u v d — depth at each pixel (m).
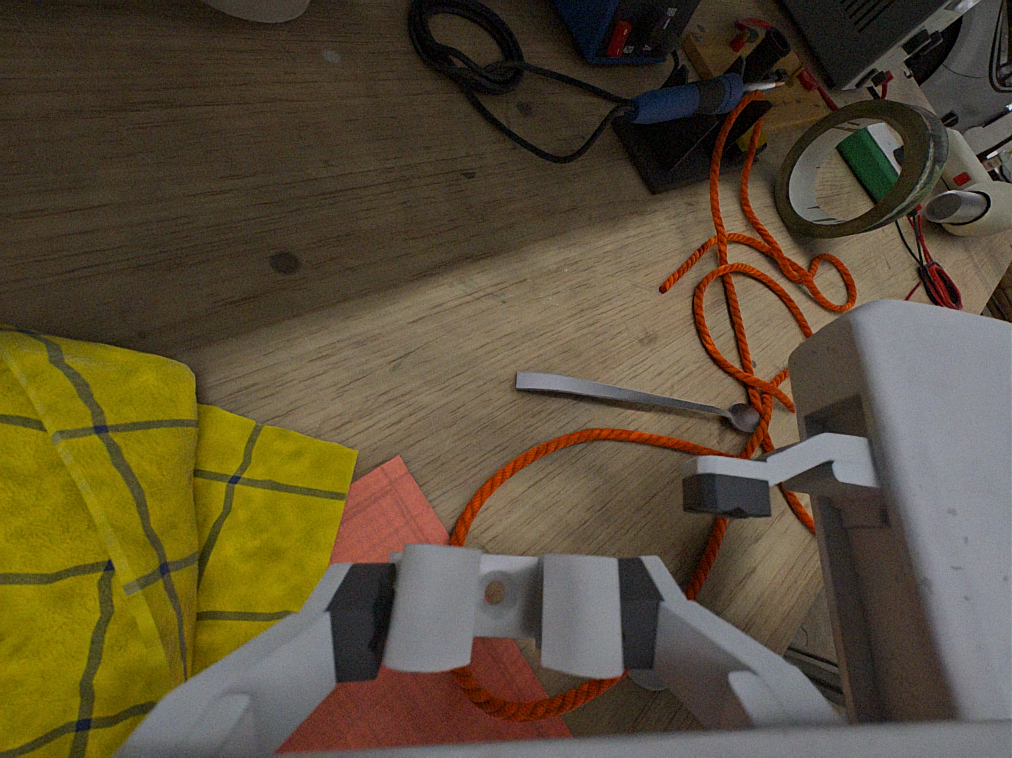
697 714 0.074
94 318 0.140
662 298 0.271
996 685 0.077
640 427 0.231
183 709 0.056
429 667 0.064
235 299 0.161
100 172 0.153
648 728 0.184
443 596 0.069
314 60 0.207
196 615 0.123
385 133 0.213
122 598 0.114
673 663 0.078
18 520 0.105
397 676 0.146
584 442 0.212
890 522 0.102
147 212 0.156
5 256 0.135
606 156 0.288
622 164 0.294
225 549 0.129
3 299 0.132
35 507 0.107
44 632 0.104
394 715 0.143
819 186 0.429
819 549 0.117
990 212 0.498
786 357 0.314
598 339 0.236
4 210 0.138
